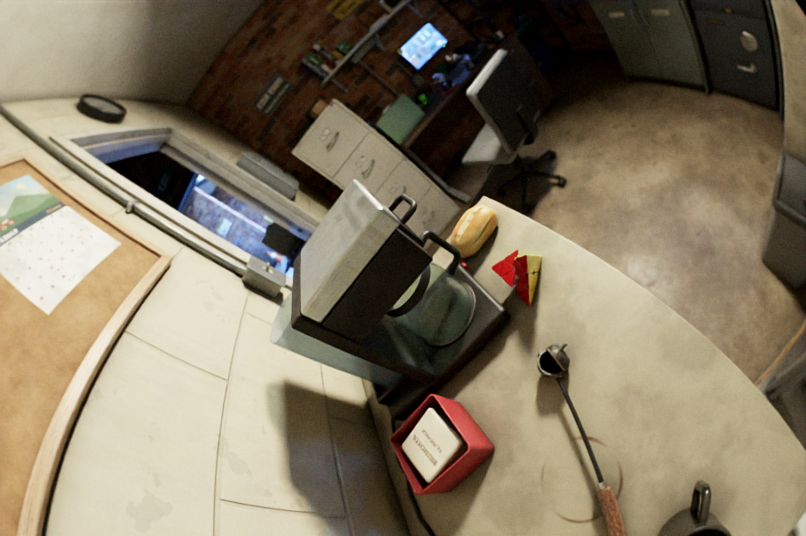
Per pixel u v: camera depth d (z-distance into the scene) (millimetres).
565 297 379
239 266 642
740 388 120
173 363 340
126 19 440
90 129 473
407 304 412
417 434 390
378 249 308
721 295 574
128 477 169
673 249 825
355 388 635
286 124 2057
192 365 367
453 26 1887
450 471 317
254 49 1618
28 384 111
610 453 226
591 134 1438
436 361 478
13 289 134
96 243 319
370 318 352
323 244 379
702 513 72
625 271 1008
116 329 270
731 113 527
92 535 82
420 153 2355
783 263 278
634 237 1016
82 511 92
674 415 183
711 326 584
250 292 637
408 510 390
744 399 110
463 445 333
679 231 815
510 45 1528
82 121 465
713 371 161
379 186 1966
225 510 230
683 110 842
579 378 308
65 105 404
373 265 315
